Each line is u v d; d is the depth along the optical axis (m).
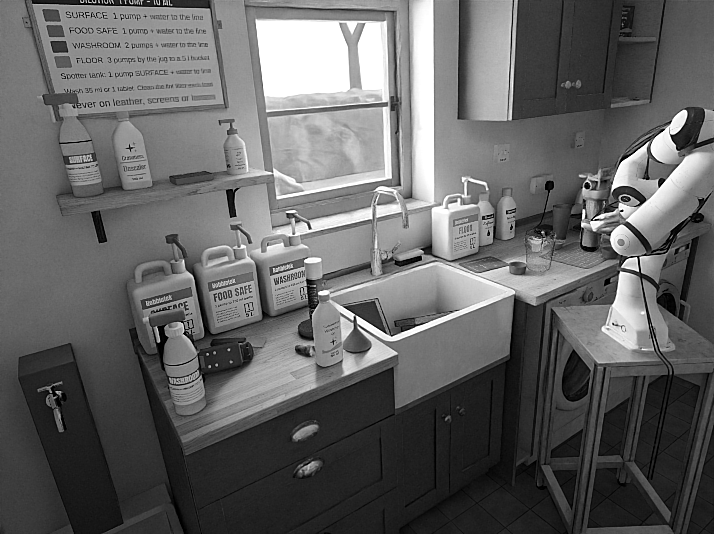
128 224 1.519
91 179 1.316
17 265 1.384
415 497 1.837
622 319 1.544
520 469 2.175
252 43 1.747
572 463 2.009
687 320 2.511
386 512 1.623
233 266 1.558
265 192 1.744
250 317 1.633
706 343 1.500
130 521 1.637
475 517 1.949
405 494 1.798
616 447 2.267
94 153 1.322
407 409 1.665
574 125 2.629
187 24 1.456
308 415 1.322
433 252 2.181
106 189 1.425
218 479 1.215
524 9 1.796
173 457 1.392
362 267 2.053
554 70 1.988
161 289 1.444
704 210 2.443
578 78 2.086
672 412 2.474
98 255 1.494
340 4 1.869
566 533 1.856
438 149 2.140
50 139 1.348
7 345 1.422
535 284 1.828
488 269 1.993
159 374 1.383
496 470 2.147
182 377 1.154
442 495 1.919
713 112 1.288
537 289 1.784
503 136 2.346
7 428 1.481
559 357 1.829
